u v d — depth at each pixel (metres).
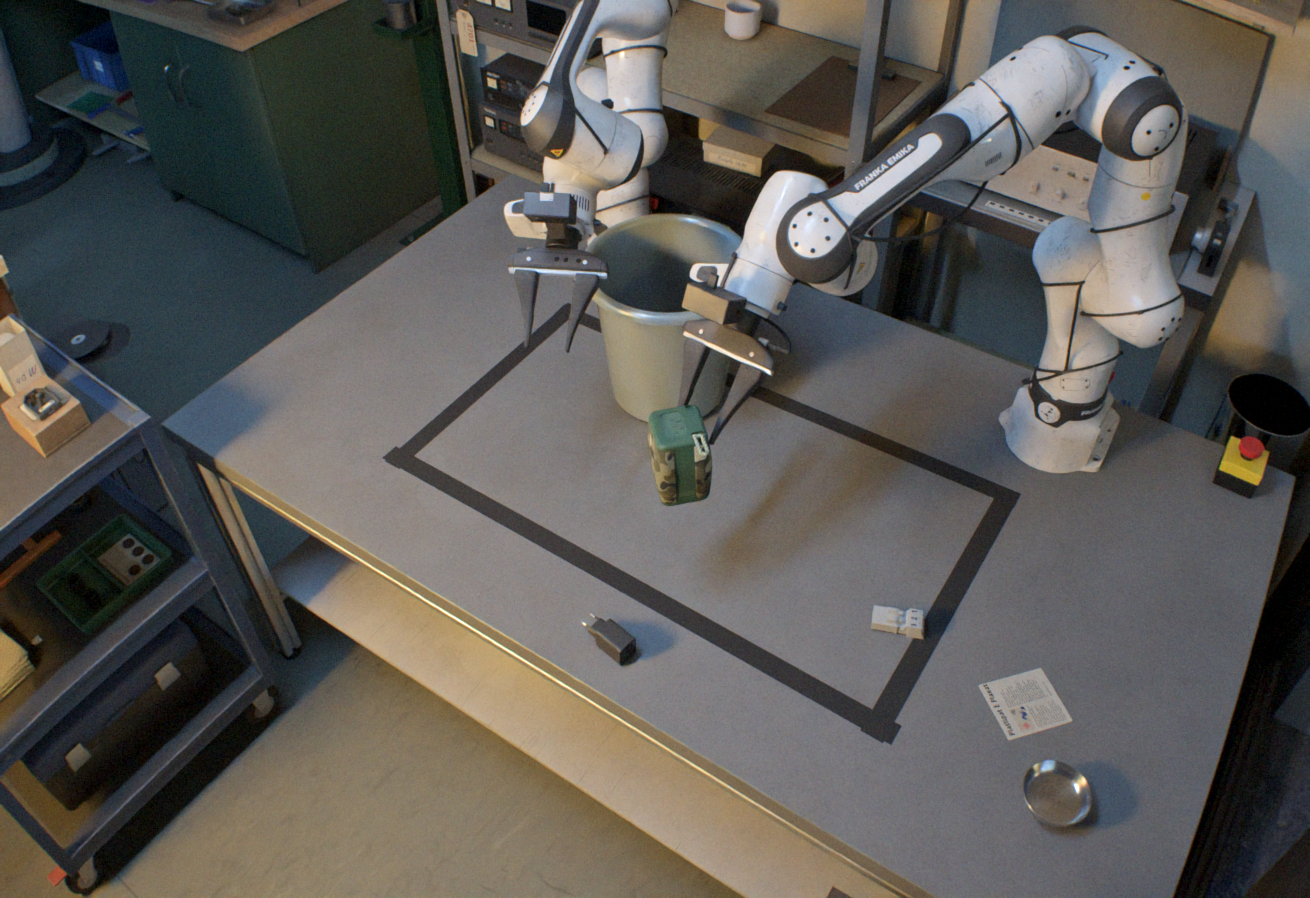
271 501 1.679
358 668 2.257
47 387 1.560
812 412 1.785
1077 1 2.020
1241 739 1.740
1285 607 1.854
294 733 2.145
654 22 1.456
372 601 2.095
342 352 1.902
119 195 3.640
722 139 2.528
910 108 2.204
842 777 1.311
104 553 1.835
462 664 1.989
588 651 1.444
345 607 2.085
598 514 1.622
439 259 2.108
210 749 2.116
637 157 1.434
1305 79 1.841
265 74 2.808
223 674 2.059
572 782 1.822
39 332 3.083
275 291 3.217
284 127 2.939
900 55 2.362
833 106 2.202
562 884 1.925
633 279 1.781
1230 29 1.858
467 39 2.520
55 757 1.745
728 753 1.335
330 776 2.078
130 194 3.641
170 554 1.802
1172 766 1.313
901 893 1.270
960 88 2.323
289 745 2.126
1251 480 1.615
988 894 1.204
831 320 1.964
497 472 1.687
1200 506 1.629
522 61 2.672
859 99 1.985
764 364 1.320
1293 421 2.199
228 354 3.004
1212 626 1.467
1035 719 1.366
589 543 1.581
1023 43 2.143
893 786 1.302
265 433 1.753
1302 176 1.963
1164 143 1.189
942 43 2.281
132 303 3.184
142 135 3.626
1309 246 2.038
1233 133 1.980
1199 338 2.328
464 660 1.996
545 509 1.630
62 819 1.822
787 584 1.525
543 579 1.533
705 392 1.717
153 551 1.840
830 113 2.180
